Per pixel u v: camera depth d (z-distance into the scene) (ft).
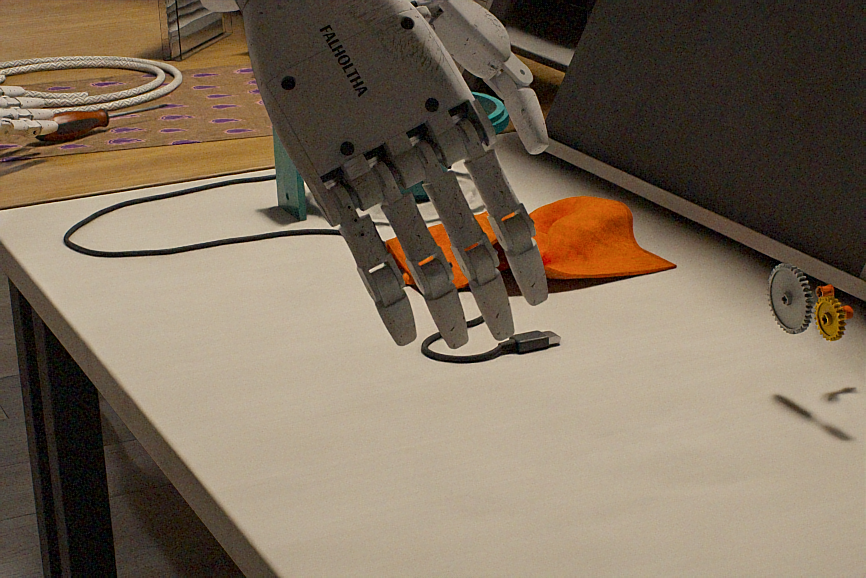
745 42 4.827
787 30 4.696
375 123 2.582
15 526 8.973
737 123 4.753
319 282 4.489
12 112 5.565
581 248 4.521
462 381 3.854
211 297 4.419
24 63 6.969
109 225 5.008
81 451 5.276
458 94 2.608
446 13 2.727
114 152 5.736
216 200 5.191
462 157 2.619
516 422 3.642
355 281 4.484
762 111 4.682
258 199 5.183
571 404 3.715
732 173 4.708
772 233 4.506
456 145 2.603
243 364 3.998
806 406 3.656
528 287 2.689
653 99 5.099
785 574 3.015
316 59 2.586
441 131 2.597
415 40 2.608
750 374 3.823
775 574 3.017
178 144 5.791
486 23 2.754
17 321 5.467
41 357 5.218
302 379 3.902
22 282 4.740
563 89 5.505
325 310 4.299
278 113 2.585
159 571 8.465
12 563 8.609
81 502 5.318
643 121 5.107
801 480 3.342
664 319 4.148
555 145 5.384
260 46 2.596
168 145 5.785
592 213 4.591
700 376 3.825
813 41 4.596
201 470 3.492
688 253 4.577
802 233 4.414
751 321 4.113
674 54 5.080
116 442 9.867
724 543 3.126
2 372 10.901
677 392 3.750
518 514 3.261
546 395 3.764
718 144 4.793
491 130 2.615
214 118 6.081
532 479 3.393
